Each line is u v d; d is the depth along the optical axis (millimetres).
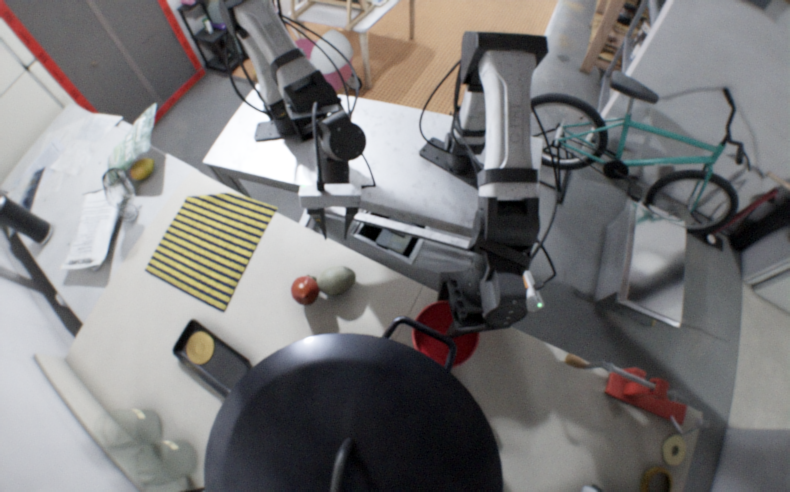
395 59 2289
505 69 363
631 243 1344
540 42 352
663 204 1730
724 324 1399
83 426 465
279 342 630
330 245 716
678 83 1215
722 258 1564
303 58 477
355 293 669
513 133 375
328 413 284
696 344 1372
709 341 1371
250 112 919
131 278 693
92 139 956
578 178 1816
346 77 1879
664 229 1346
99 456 430
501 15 2565
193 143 2031
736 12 823
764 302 1422
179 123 2128
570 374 584
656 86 1296
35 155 959
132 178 863
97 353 614
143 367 604
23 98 914
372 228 1979
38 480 281
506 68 362
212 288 677
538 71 2229
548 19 2557
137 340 629
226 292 673
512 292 386
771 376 1237
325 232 607
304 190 467
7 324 528
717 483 1038
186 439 544
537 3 2687
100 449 449
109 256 753
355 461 262
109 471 415
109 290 681
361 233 1829
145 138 773
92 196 781
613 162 1490
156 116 2107
